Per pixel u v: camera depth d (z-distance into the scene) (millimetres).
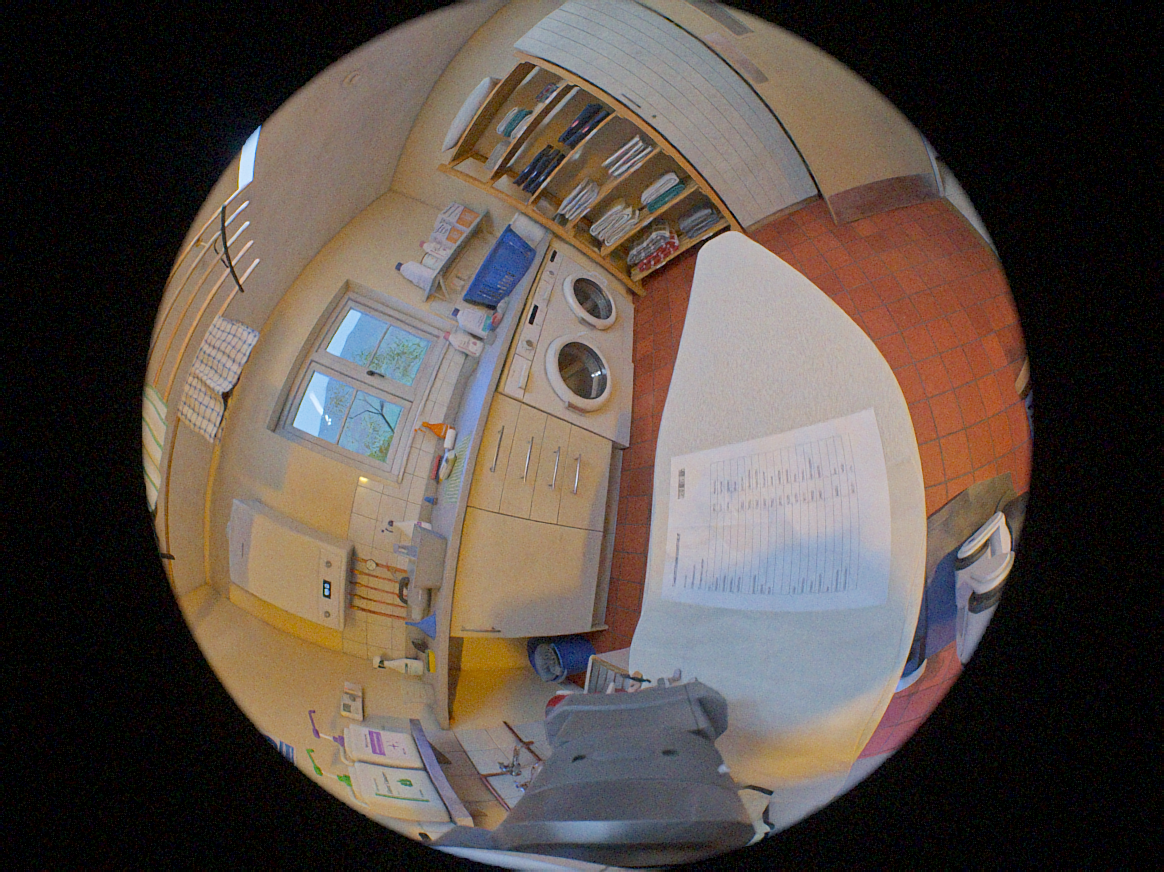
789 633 151
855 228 715
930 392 437
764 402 256
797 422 220
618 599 1316
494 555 1009
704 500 276
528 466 1209
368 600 938
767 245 1224
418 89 496
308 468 947
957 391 314
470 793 222
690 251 1795
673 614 249
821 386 206
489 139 1164
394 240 1441
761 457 241
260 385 764
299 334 965
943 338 364
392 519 1212
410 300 1505
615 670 819
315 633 674
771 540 204
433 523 1244
